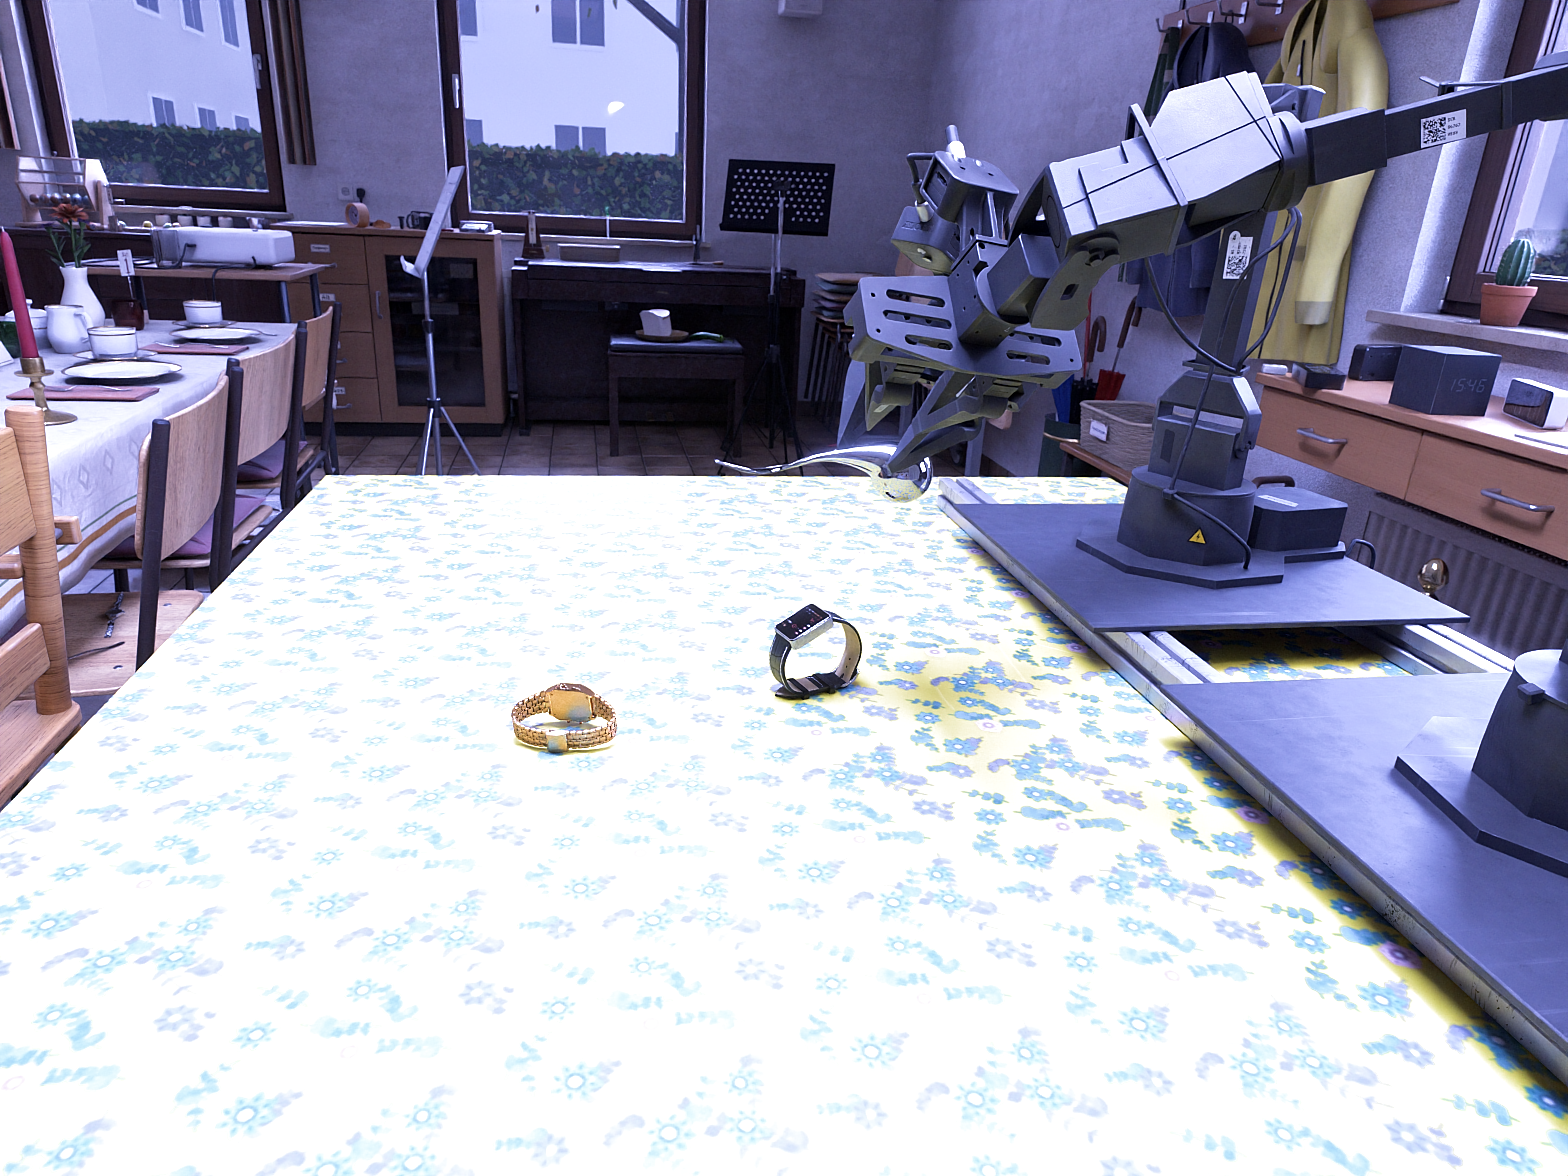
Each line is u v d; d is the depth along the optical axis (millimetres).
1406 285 2219
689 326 5151
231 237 2818
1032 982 531
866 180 5264
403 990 505
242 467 2345
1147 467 1094
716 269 4823
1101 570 1017
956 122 4819
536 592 1013
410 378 4997
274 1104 439
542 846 621
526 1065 465
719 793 686
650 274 4692
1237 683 781
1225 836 667
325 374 2553
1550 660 643
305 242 4329
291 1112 436
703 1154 426
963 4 4697
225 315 4572
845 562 1143
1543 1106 471
